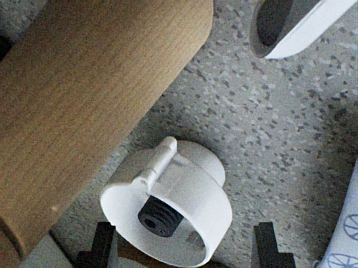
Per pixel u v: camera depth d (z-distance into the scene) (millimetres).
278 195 319
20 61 216
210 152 317
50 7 229
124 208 342
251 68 264
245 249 375
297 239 339
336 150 273
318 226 321
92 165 221
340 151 272
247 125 292
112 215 337
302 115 268
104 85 216
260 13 193
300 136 279
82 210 455
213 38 262
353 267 297
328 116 261
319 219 316
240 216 352
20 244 206
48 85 209
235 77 273
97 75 215
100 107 215
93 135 215
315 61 243
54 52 214
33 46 218
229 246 383
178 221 314
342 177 284
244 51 259
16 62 216
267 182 316
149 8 225
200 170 297
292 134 280
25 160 202
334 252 295
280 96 267
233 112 290
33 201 204
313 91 255
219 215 300
